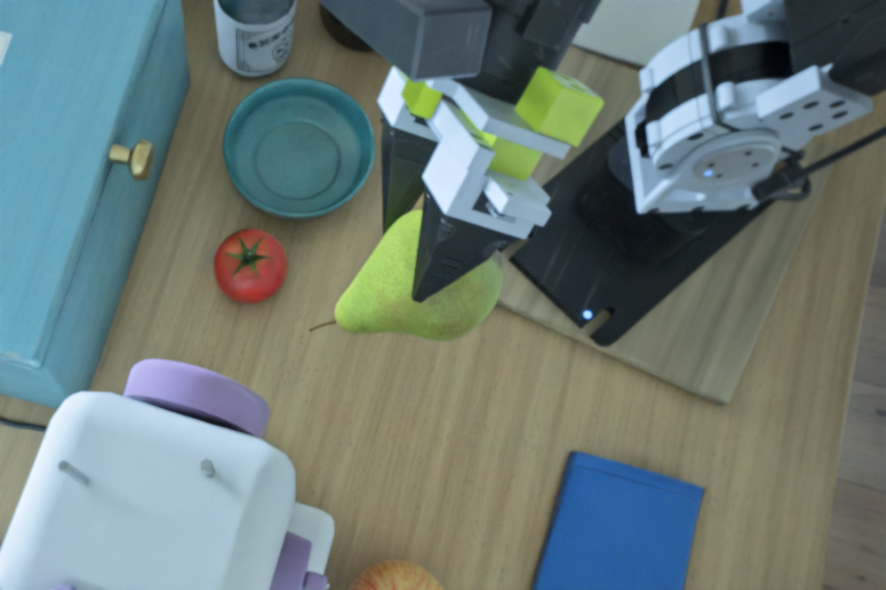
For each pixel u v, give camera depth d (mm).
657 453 645
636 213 618
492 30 376
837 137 708
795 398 655
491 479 640
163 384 383
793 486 638
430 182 391
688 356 652
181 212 697
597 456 630
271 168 700
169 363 387
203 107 721
